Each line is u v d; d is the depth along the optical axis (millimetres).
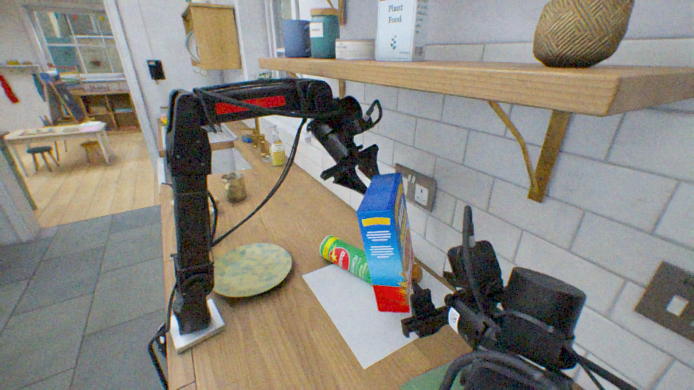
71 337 1638
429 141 687
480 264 333
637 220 395
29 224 2464
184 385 513
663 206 371
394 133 790
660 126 357
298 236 927
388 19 514
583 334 486
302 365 545
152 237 2524
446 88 331
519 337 267
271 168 1473
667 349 398
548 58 300
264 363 548
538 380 182
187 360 553
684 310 367
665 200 368
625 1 260
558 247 492
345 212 1068
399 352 569
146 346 1588
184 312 552
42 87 5195
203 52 1912
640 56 359
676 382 397
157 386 1398
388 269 498
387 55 537
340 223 999
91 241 2468
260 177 1366
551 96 243
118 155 4529
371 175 632
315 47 734
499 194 562
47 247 2391
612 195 412
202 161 474
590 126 417
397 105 757
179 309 552
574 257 472
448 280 469
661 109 355
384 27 526
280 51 1920
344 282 741
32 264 2200
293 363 548
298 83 528
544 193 480
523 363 191
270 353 566
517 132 388
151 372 1459
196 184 496
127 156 4488
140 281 2038
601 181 419
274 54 2011
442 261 738
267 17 1911
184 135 445
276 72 2055
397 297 518
